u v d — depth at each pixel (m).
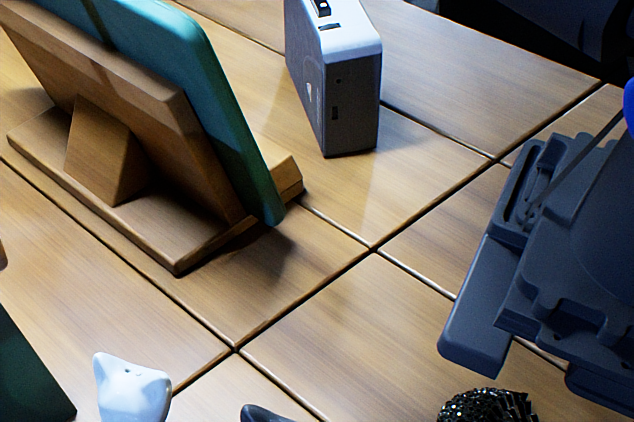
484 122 0.634
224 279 0.579
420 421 0.486
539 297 0.289
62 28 0.569
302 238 0.591
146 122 0.555
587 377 0.288
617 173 0.276
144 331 0.562
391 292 0.548
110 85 0.553
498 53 0.682
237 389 0.521
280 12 0.772
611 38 0.259
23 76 0.778
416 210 0.589
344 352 0.525
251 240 0.598
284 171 0.594
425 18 0.729
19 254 0.630
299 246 0.587
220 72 0.473
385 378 0.508
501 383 0.492
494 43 0.691
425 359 0.511
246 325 0.551
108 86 0.558
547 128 0.618
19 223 0.651
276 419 0.378
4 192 0.678
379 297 0.547
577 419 0.470
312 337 0.536
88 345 0.563
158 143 0.571
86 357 0.557
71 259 0.617
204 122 0.520
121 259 0.609
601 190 0.285
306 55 0.634
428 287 0.546
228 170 0.556
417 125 0.644
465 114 0.643
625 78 2.059
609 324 0.283
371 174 0.619
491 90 0.655
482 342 0.307
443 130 0.636
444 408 0.481
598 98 0.629
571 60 2.135
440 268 0.553
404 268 0.560
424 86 0.672
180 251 0.586
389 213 0.592
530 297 0.296
